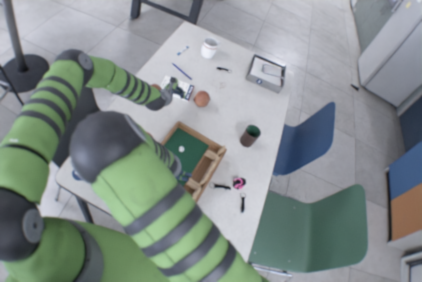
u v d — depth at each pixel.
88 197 0.876
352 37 4.092
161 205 0.311
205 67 1.437
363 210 1.098
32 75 1.913
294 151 1.580
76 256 0.425
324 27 3.941
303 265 1.224
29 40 2.142
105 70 0.682
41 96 0.475
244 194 1.062
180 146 1.083
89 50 2.275
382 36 3.041
